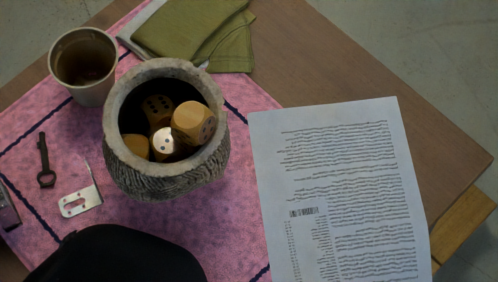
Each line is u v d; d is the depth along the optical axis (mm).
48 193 1058
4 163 1077
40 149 1078
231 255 1021
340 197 1055
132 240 975
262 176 1068
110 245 966
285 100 1123
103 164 1077
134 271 949
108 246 965
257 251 1023
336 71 1143
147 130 1039
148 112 1020
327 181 1065
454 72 1840
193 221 1041
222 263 1016
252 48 1160
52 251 1023
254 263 1016
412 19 1904
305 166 1074
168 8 1163
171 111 1027
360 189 1059
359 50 1159
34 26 1899
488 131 1774
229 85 1129
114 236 976
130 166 928
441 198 1058
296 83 1135
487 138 1766
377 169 1074
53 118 1107
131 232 989
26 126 1102
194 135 920
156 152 996
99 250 962
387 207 1048
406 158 1083
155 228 1037
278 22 1180
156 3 1177
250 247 1025
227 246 1026
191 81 984
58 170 1073
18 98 1126
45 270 961
